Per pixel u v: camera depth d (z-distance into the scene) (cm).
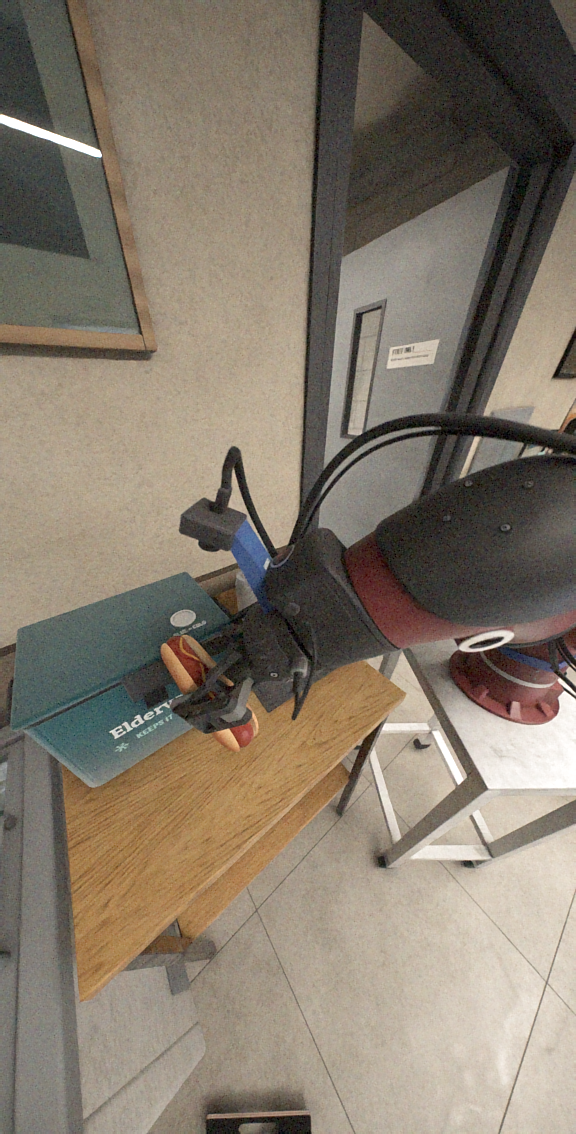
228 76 37.9
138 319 42.5
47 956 34.8
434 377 123.2
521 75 62.2
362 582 16.3
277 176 45.7
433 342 119.2
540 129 75.1
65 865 44.2
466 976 78.5
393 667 90.6
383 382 144.3
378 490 168.5
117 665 38.4
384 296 130.6
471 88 63.2
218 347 52.3
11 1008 32.5
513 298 99.0
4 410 40.2
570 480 11.8
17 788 51.0
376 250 127.3
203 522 17.0
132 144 35.9
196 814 42.0
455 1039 70.9
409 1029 72.2
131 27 32.1
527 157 84.4
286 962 81.2
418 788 116.0
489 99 65.8
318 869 96.9
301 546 17.8
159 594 52.1
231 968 80.6
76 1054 31.2
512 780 48.3
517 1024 72.4
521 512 12.1
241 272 48.9
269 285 52.4
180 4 33.2
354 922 87.0
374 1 49.8
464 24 53.3
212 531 17.1
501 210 92.6
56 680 36.6
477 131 125.9
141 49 33.1
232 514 19.0
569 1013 73.5
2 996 33.1
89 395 44.8
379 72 103.9
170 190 39.6
